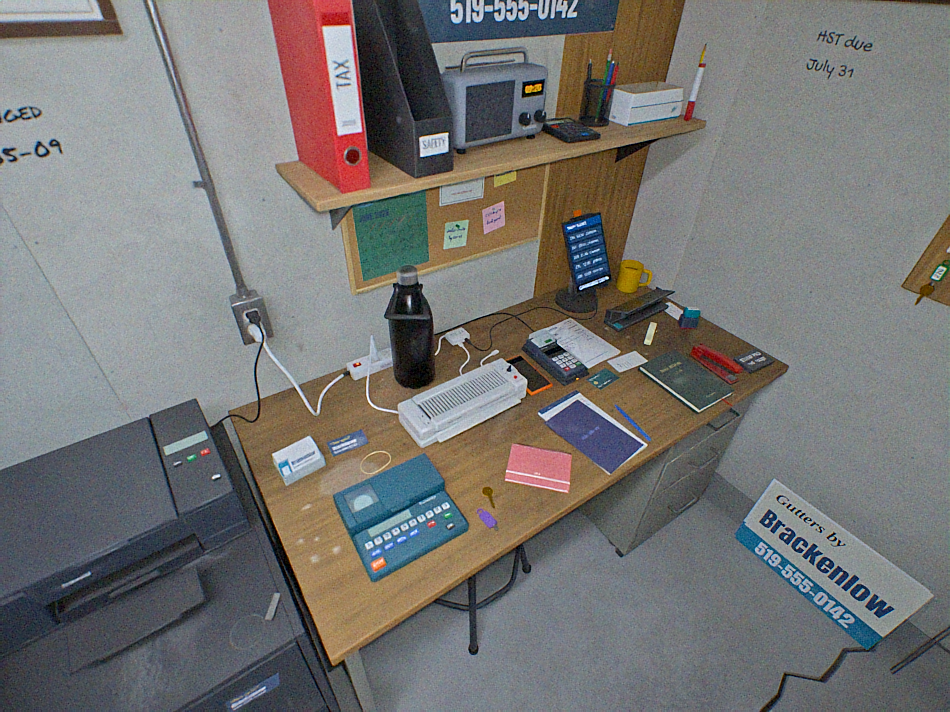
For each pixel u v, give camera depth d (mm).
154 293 1033
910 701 1461
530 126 1160
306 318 1270
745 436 1733
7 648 849
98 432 1125
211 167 968
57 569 827
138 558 909
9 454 1045
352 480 1118
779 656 1543
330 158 892
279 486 1102
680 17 1434
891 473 1384
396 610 901
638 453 1196
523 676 1482
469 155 1097
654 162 1661
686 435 1274
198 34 851
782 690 1480
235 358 1218
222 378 1227
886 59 1103
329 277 1243
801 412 1536
